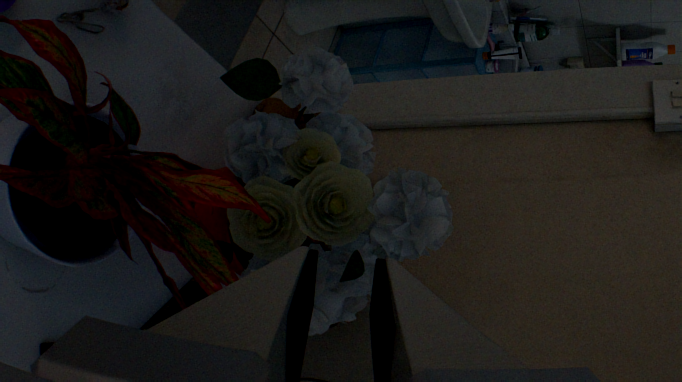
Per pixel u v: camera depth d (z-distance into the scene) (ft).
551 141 2.619
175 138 1.487
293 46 6.009
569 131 2.634
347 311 1.607
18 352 0.705
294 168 1.364
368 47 7.737
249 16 5.092
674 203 2.326
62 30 0.984
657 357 1.958
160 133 1.414
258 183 1.271
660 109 2.481
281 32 5.743
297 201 1.296
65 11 0.988
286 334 0.188
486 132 2.716
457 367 0.165
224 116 1.761
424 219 1.445
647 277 2.159
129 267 1.206
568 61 8.273
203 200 0.918
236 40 4.884
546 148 2.602
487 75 2.849
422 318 0.209
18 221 0.799
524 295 2.205
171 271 1.395
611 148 2.540
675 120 2.434
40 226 0.737
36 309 0.810
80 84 0.678
